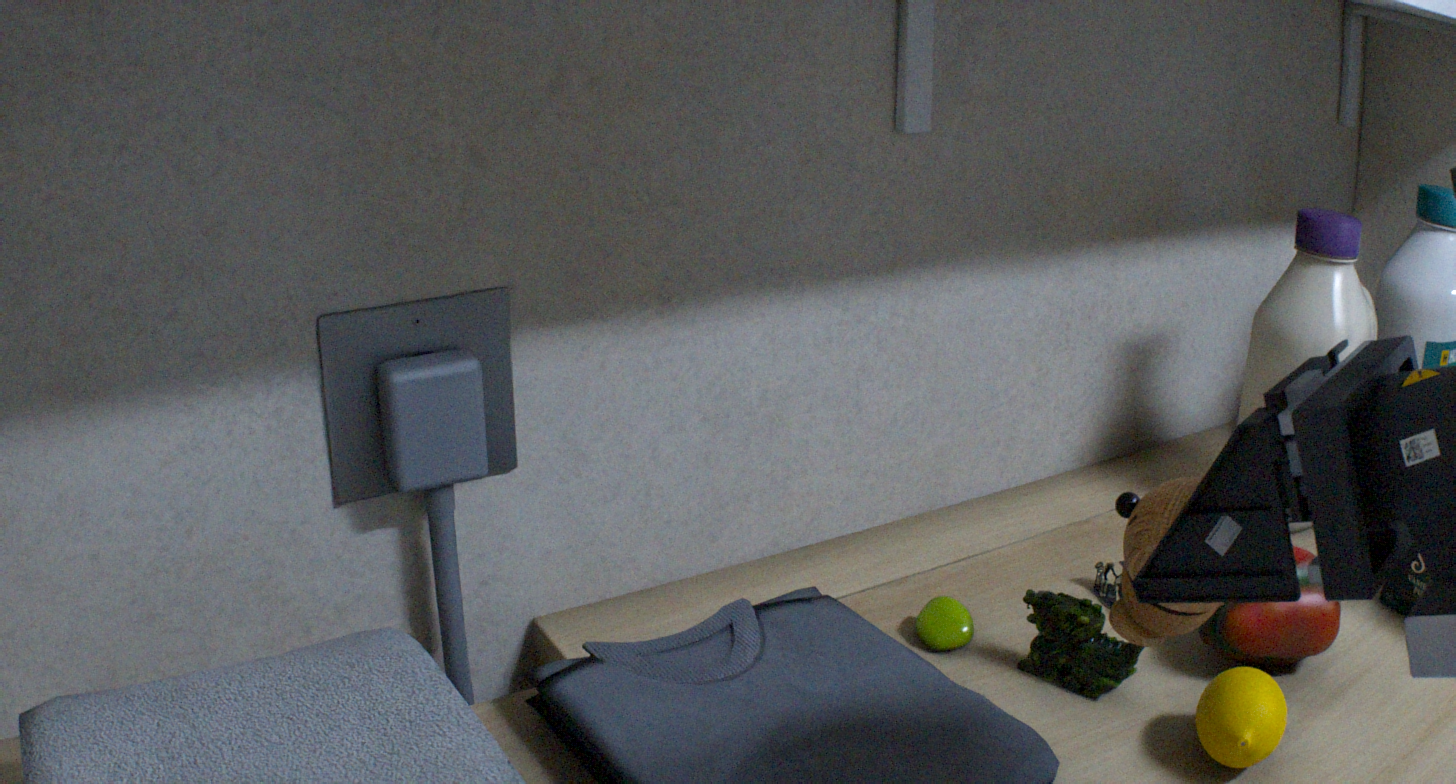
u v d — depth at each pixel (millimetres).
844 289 816
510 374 705
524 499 743
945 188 833
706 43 704
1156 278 984
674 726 610
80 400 581
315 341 642
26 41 503
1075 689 692
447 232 662
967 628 732
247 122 583
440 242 661
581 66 669
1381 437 377
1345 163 1094
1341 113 1058
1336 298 817
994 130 839
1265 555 411
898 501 908
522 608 768
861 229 807
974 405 917
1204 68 937
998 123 839
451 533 691
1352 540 372
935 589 811
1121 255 951
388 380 636
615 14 668
